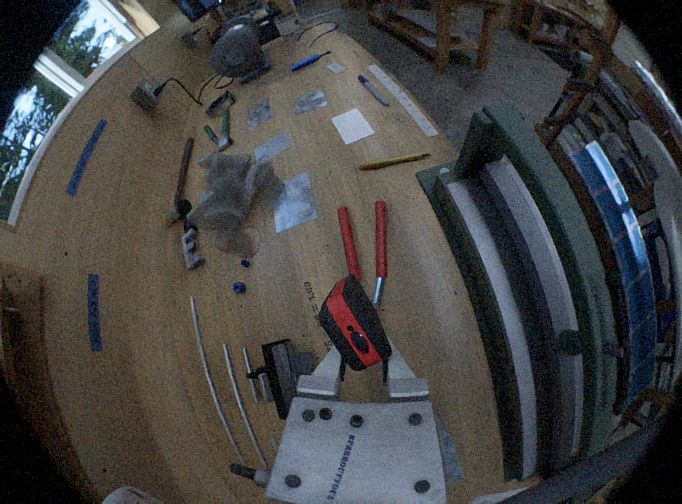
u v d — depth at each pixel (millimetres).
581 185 787
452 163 311
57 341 103
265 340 325
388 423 77
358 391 275
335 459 61
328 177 365
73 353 130
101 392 153
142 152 404
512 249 211
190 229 394
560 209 119
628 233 394
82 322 174
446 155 324
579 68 372
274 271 349
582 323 103
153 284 385
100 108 222
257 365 319
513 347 186
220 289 369
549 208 126
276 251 356
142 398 235
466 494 174
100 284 240
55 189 134
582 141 846
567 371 133
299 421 79
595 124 502
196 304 377
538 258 175
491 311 226
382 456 62
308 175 376
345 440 70
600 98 918
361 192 344
